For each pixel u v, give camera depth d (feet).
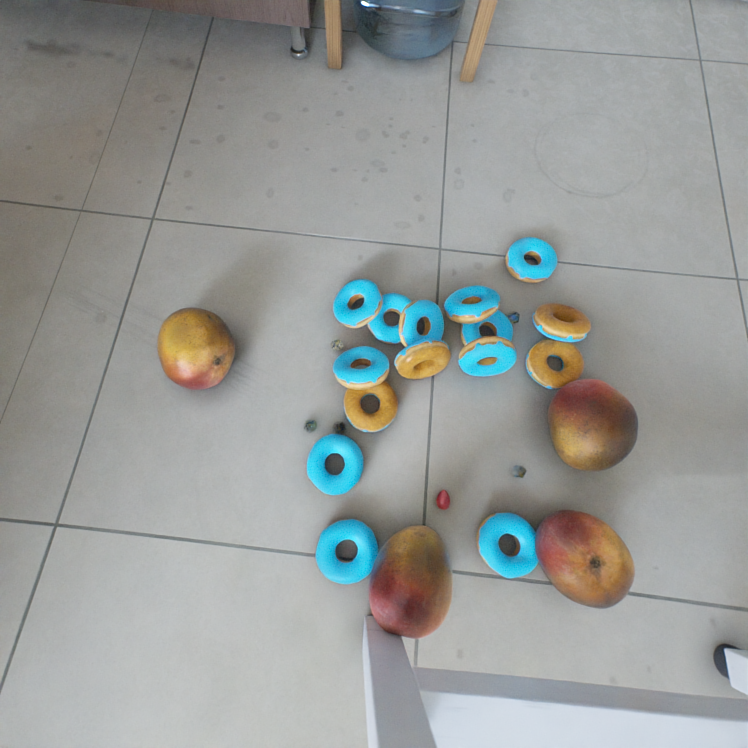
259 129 2.773
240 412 2.186
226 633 1.876
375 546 1.905
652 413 2.225
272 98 2.858
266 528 2.014
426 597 1.552
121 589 1.923
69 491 2.049
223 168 2.670
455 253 2.507
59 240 2.484
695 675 1.864
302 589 1.936
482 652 1.871
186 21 3.061
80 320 2.329
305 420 2.180
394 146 2.750
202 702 1.797
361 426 2.067
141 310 2.355
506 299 2.419
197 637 1.869
